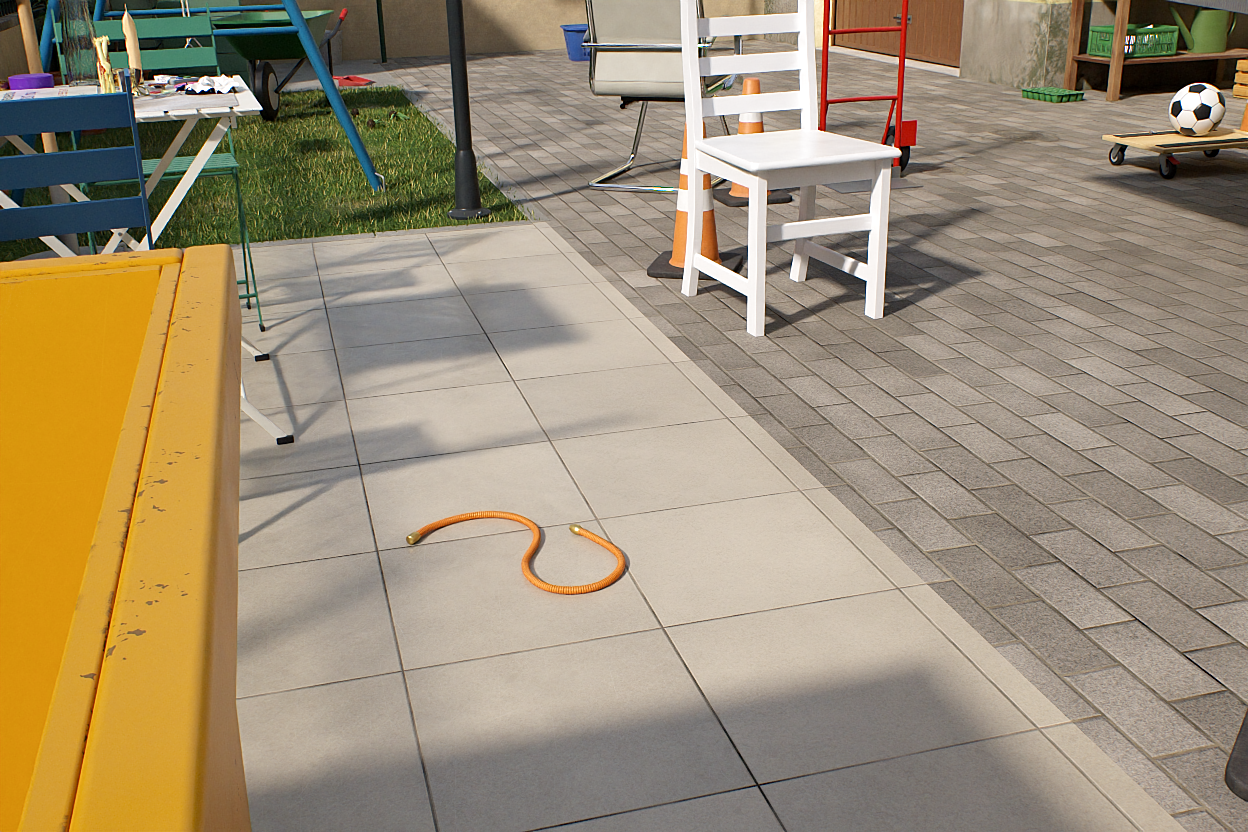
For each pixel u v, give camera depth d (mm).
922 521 2252
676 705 1739
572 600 2019
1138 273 3768
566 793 1568
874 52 10244
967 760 1609
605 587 2056
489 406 2854
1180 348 3109
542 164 5786
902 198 4872
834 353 3142
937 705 1723
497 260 4119
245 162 6048
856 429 2668
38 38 8266
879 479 2426
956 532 2208
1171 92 7551
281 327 3473
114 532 427
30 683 738
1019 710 1707
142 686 331
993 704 1722
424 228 4571
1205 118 5168
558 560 2148
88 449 752
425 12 10929
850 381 2947
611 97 8015
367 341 3334
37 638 740
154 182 2965
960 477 2425
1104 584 2023
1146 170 5277
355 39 10853
